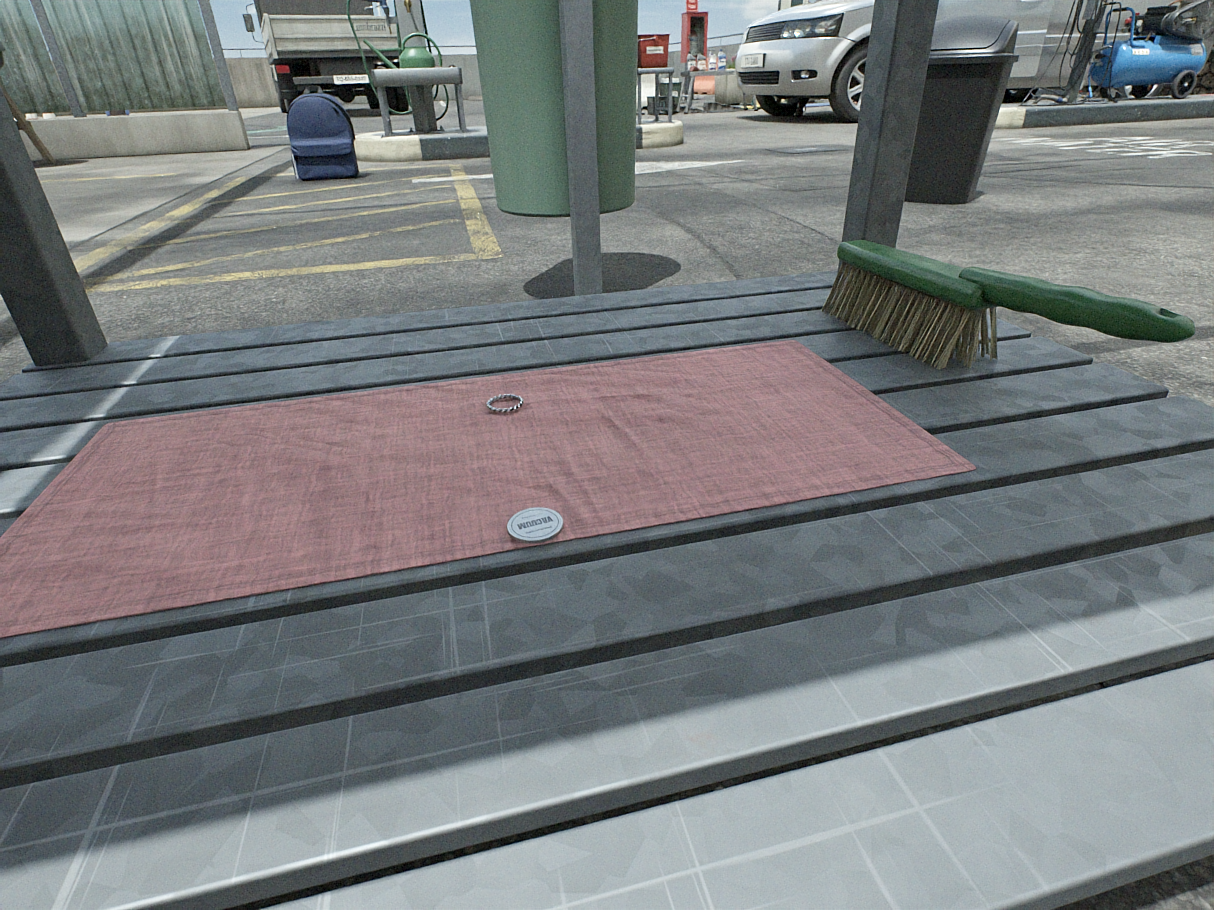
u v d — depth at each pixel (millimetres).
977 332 461
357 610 272
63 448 404
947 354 464
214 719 226
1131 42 5535
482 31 1244
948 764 204
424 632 260
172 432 416
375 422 420
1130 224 2069
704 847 184
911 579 280
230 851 187
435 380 480
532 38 1195
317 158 3570
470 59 18883
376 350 537
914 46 579
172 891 178
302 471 369
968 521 313
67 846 189
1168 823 186
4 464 389
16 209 478
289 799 200
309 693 235
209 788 204
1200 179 2811
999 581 276
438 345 543
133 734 222
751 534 309
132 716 228
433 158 4375
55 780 208
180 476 368
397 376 488
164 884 179
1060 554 296
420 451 386
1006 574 293
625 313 603
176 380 501
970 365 471
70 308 520
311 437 405
